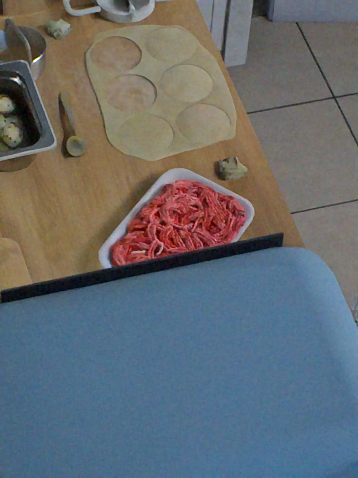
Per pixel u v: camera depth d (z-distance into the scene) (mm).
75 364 1072
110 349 1082
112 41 2167
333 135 3258
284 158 3208
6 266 1821
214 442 1035
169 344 1087
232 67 3379
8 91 2054
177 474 1022
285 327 1101
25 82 2022
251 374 1073
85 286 1141
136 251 1873
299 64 3396
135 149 2029
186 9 2219
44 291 1144
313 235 3074
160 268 1165
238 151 2039
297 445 1041
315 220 3100
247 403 1057
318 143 3241
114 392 1058
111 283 1133
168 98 2094
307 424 1048
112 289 1123
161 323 1099
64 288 1148
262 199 1986
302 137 3250
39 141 1948
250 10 3244
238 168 2002
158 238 1890
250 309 1111
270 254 1153
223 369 1075
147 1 2194
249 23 3278
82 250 1917
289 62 3399
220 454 1032
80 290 1126
